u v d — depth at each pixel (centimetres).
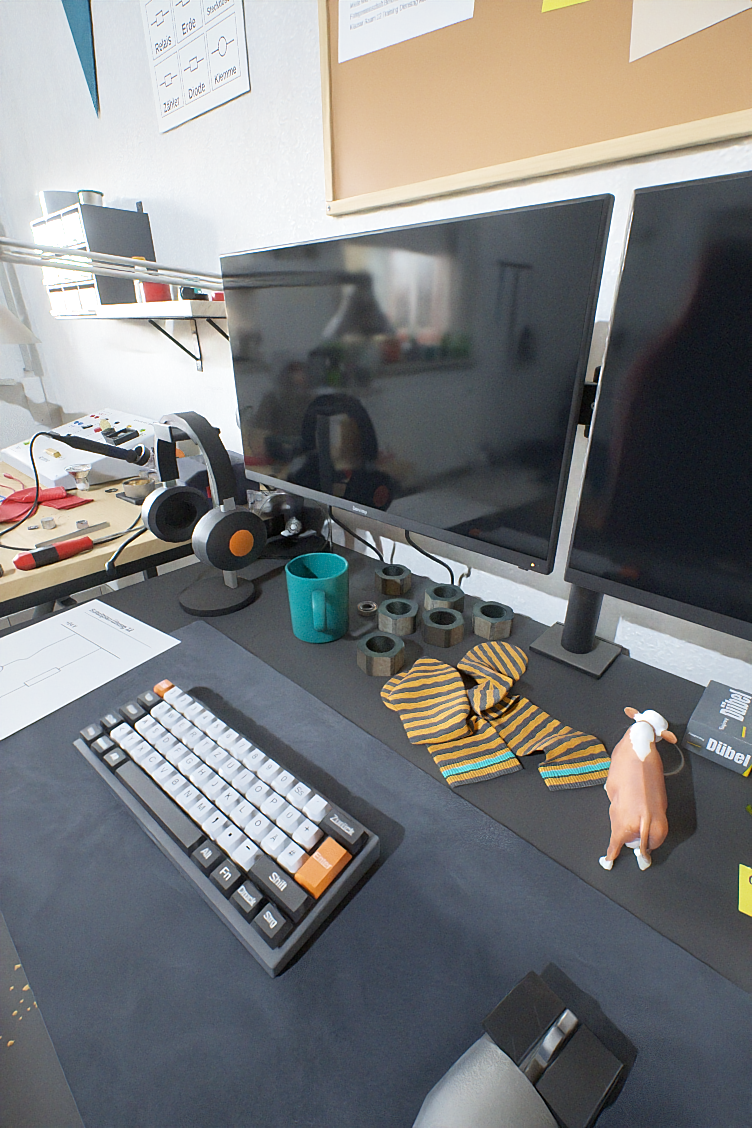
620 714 53.8
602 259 39.6
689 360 37.3
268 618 71.4
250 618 71.4
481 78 55.4
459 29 55.3
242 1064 28.1
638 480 42.4
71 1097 27.1
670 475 40.6
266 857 35.9
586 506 46.2
